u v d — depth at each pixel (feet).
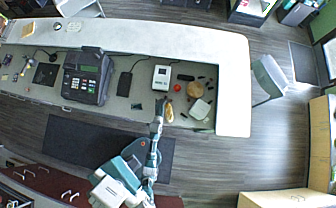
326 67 6.929
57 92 4.386
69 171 6.312
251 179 6.077
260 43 8.121
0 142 6.610
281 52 7.953
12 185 3.490
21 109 7.190
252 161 6.327
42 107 7.224
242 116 3.430
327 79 6.800
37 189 3.730
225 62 3.833
